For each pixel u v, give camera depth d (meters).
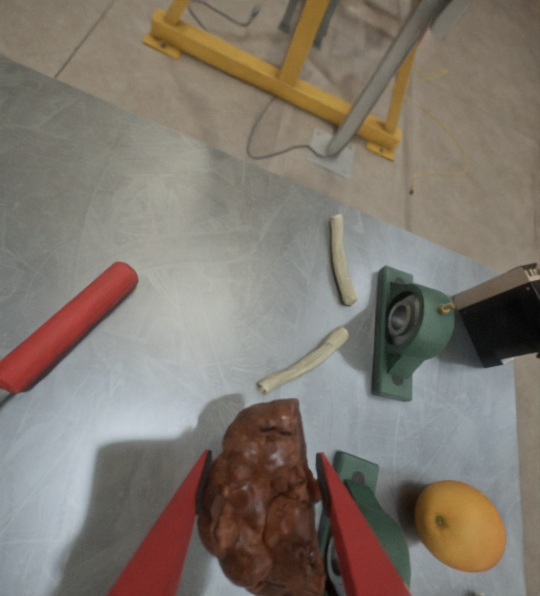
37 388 0.254
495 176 2.021
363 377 0.340
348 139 1.535
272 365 0.316
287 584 0.148
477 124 2.145
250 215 0.362
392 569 0.107
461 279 0.427
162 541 0.115
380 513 0.253
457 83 2.231
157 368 0.284
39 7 1.418
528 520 1.333
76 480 0.243
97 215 0.311
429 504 0.276
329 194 1.570
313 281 0.359
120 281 0.274
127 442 0.260
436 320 0.300
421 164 1.846
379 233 0.410
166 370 0.286
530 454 1.439
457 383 0.373
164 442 0.268
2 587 0.214
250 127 1.557
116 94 1.394
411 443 0.333
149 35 1.537
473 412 0.367
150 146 0.352
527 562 1.273
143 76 1.467
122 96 1.400
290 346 0.327
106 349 0.277
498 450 0.361
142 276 0.306
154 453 0.263
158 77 1.490
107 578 0.231
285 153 1.570
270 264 0.350
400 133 1.732
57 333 0.246
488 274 0.445
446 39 2.375
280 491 0.149
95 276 0.293
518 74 2.533
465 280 0.429
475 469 0.345
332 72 1.871
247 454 0.150
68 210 0.305
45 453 0.243
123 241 0.311
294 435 0.155
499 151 2.121
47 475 0.239
